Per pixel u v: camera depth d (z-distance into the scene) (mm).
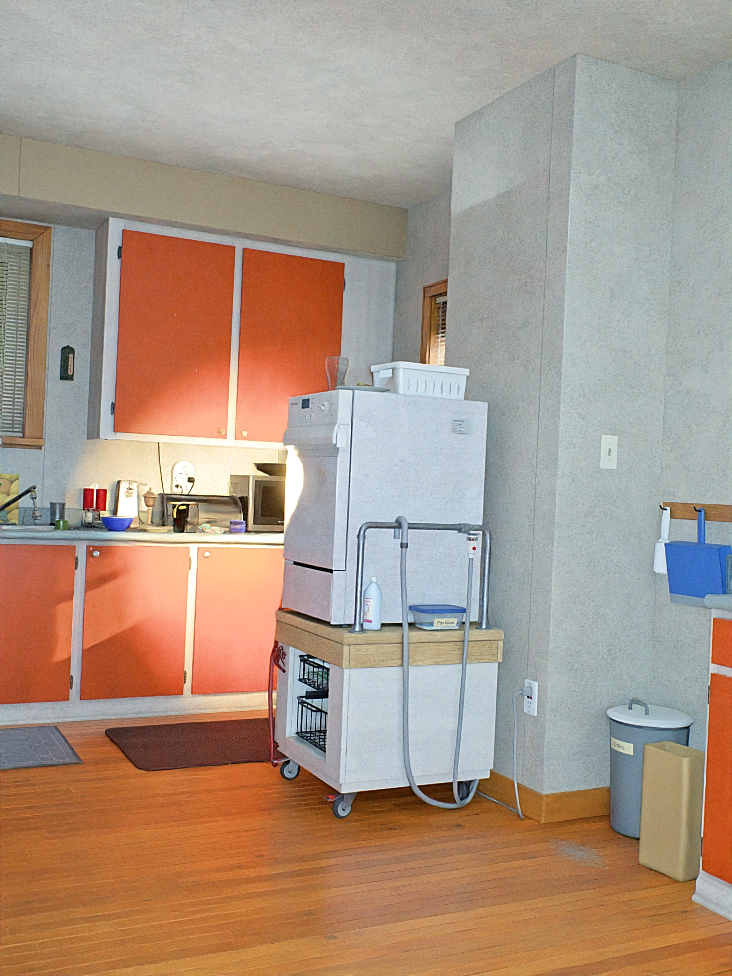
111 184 4671
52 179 4554
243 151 4553
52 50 3560
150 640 4658
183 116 4148
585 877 2923
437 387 3618
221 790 3593
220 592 4801
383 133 4242
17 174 4487
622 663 3536
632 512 3540
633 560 3547
